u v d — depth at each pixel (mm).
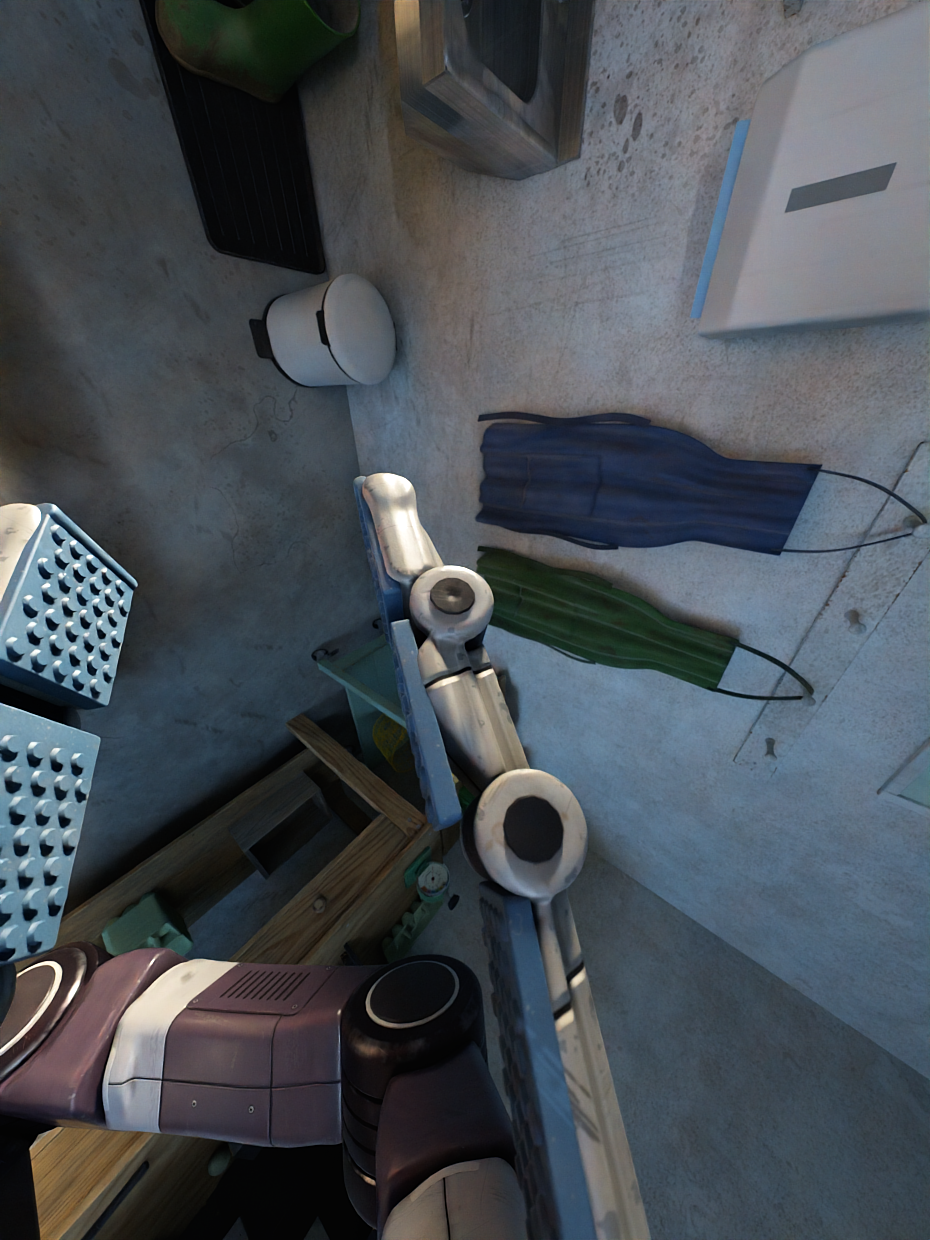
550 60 666
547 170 780
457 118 632
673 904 1540
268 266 1129
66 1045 270
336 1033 251
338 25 855
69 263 850
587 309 845
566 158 746
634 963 1391
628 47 645
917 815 867
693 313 681
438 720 58
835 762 927
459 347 1076
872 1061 1178
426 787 57
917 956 1007
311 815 1723
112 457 1007
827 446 702
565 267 837
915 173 465
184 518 1177
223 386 1142
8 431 862
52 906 57
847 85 468
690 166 659
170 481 1120
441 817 50
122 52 812
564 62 690
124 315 940
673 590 994
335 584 1699
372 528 76
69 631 68
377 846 1255
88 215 848
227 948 1450
